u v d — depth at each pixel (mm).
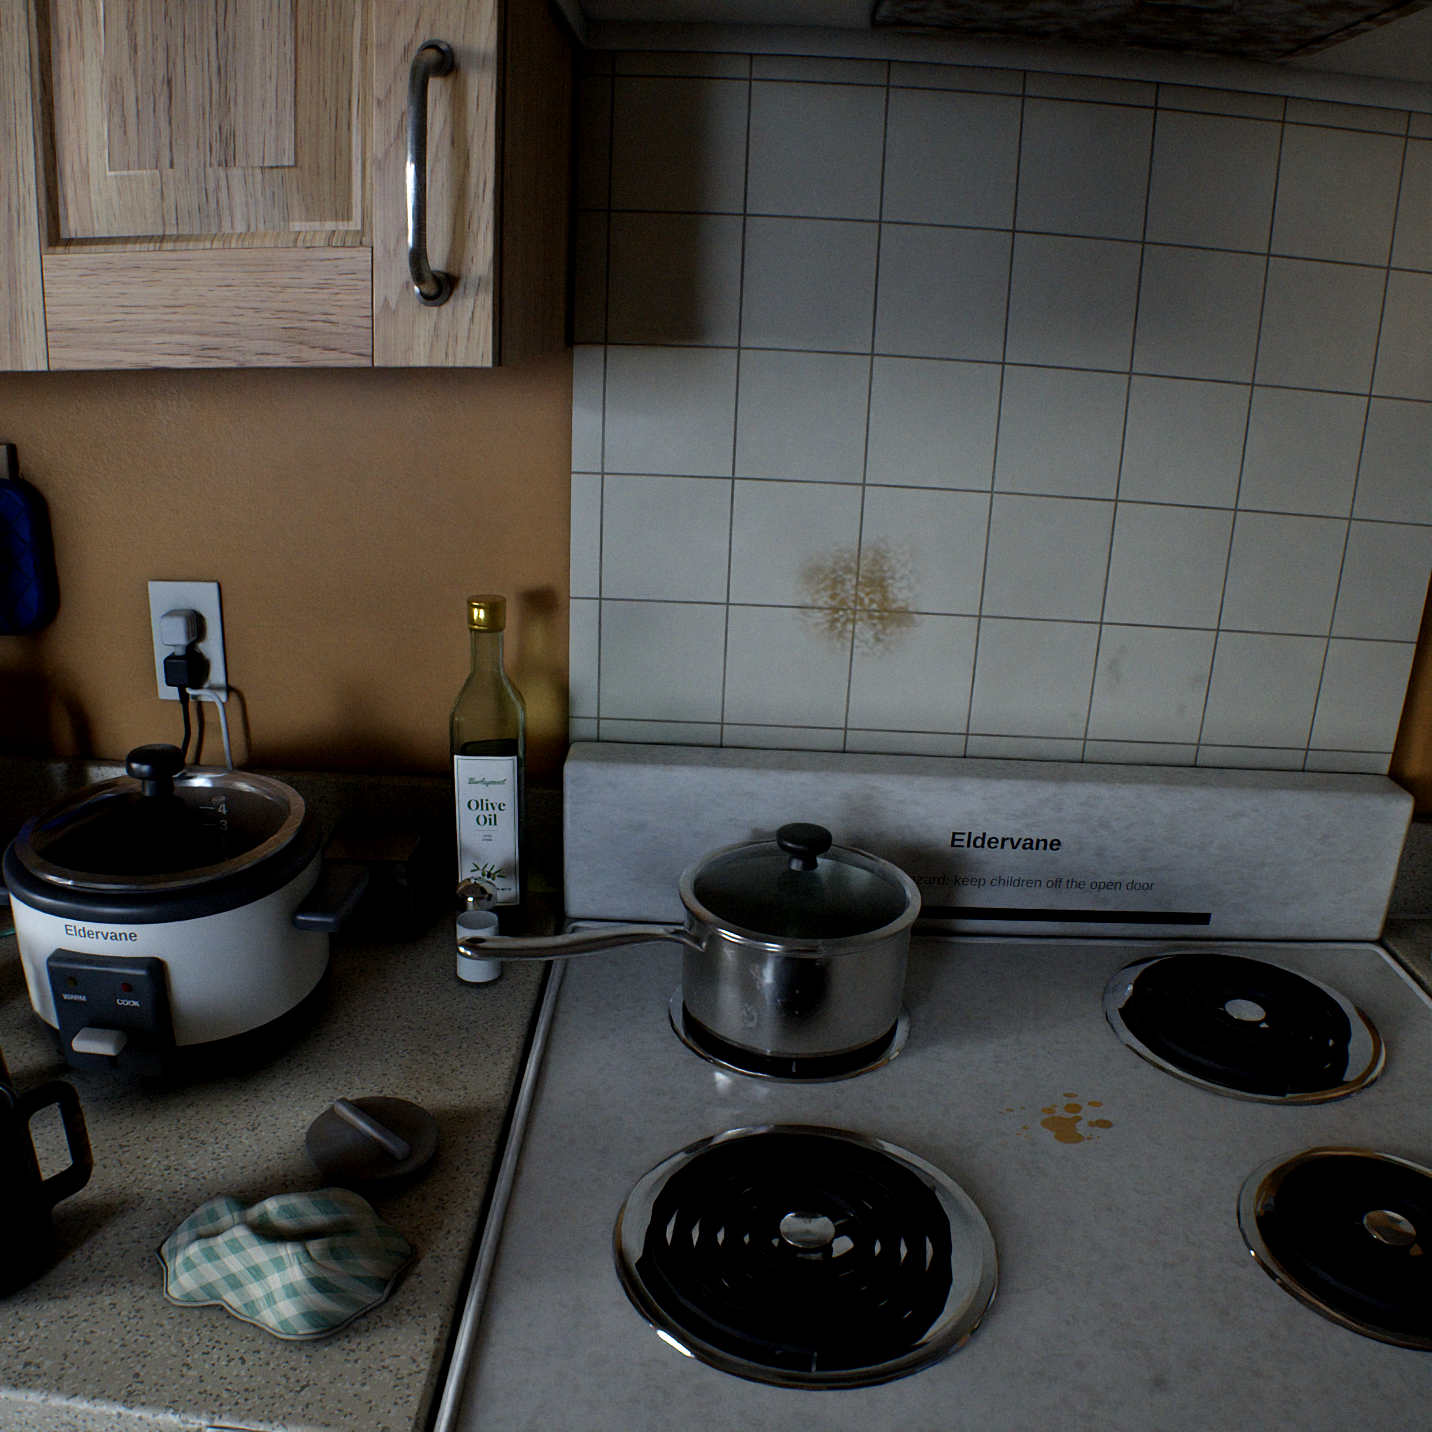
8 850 831
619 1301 666
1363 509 1011
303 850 860
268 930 826
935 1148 805
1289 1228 706
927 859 1063
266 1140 779
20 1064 833
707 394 1003
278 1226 656
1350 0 668
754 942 849
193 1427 567
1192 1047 898
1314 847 1049
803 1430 584
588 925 1084
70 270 674
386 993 961
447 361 688
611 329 988
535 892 1138
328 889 877
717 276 971
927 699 1083
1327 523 1017
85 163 658
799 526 1037
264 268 672
